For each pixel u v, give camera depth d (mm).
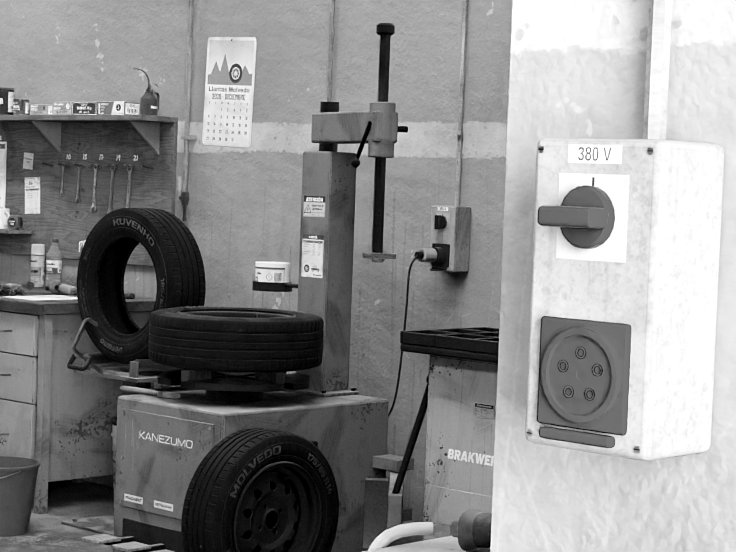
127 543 6003
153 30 7773
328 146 6500
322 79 7060
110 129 7950
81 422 7466
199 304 6899
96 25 8048
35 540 6769
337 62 7002
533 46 1515
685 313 1355
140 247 7814
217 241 7498
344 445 6286
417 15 6709
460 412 5607
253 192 7342
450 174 6604
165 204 7695
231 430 5895
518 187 1528
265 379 6133
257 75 7319
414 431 5823
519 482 1530
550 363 1384
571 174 1376
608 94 1462
